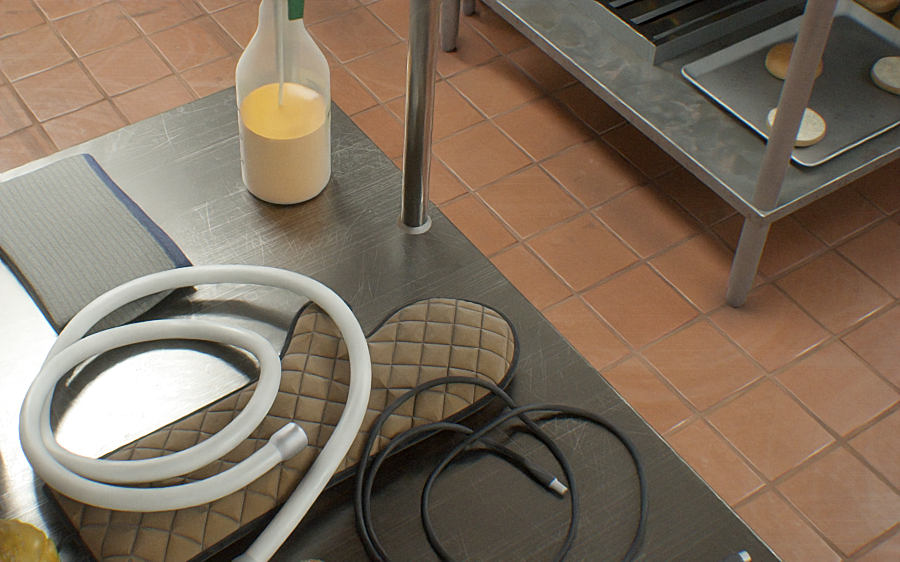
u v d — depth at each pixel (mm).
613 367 2315
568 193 2643
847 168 2324
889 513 2101
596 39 2597
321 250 1257
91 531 990
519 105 2844
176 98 2852
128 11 3085
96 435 1098
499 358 1115
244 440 1049
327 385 1091
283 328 1185
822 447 2193
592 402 1127
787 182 2296
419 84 1157
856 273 2484
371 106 2836
